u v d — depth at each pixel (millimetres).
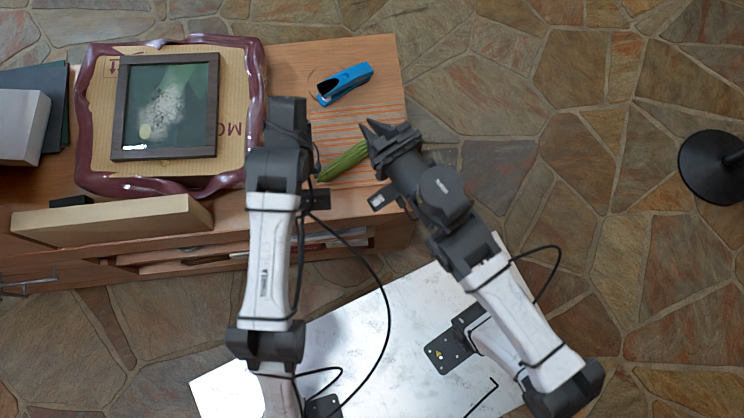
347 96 1252
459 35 1986
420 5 2020
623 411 1630
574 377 721
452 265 732
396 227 1321
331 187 1185
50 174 1189
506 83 1934
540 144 1870
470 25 1999
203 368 1649
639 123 1898
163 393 1627
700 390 1650
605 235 1783
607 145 1875
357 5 2017
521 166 1846
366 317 1118
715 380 1659
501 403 1075
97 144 1117
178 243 1207
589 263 1758
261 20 1993
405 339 1107
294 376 792
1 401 1613
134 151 1091
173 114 1120
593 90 1932
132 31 1973
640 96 1927
